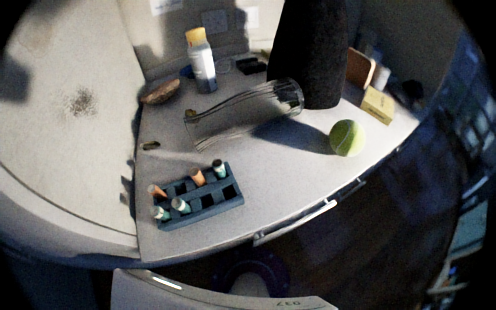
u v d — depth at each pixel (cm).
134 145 28.4
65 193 8.5
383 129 27.3
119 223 15.9
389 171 107.1
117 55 24.7
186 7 32.2
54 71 7.1
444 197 72.1
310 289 67.8
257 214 20.0
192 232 19.0
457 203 57.0
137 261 32.4
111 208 15.5
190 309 11.2
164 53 41.9
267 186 22.3
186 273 79.1
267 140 27.2
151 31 33.9
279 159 24.8
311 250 83.2
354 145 19.5
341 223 90.3
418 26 18.7
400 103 33.8
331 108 31.6
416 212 78.1
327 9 15.0
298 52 22.5
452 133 123.8
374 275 61.8
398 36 32.4
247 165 24.6
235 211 20.5
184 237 18.6
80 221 9.4
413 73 34.9
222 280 73.3
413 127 27.3
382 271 61.4
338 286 64.9
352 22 48.4
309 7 16.1
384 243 73.6
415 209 80.0
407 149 118.3
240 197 19.0
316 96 27.6
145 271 17.6
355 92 35.9
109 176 17.4
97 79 17.2
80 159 12.1
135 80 35.3
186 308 11.3
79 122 12.7
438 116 155.9
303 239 88.2
